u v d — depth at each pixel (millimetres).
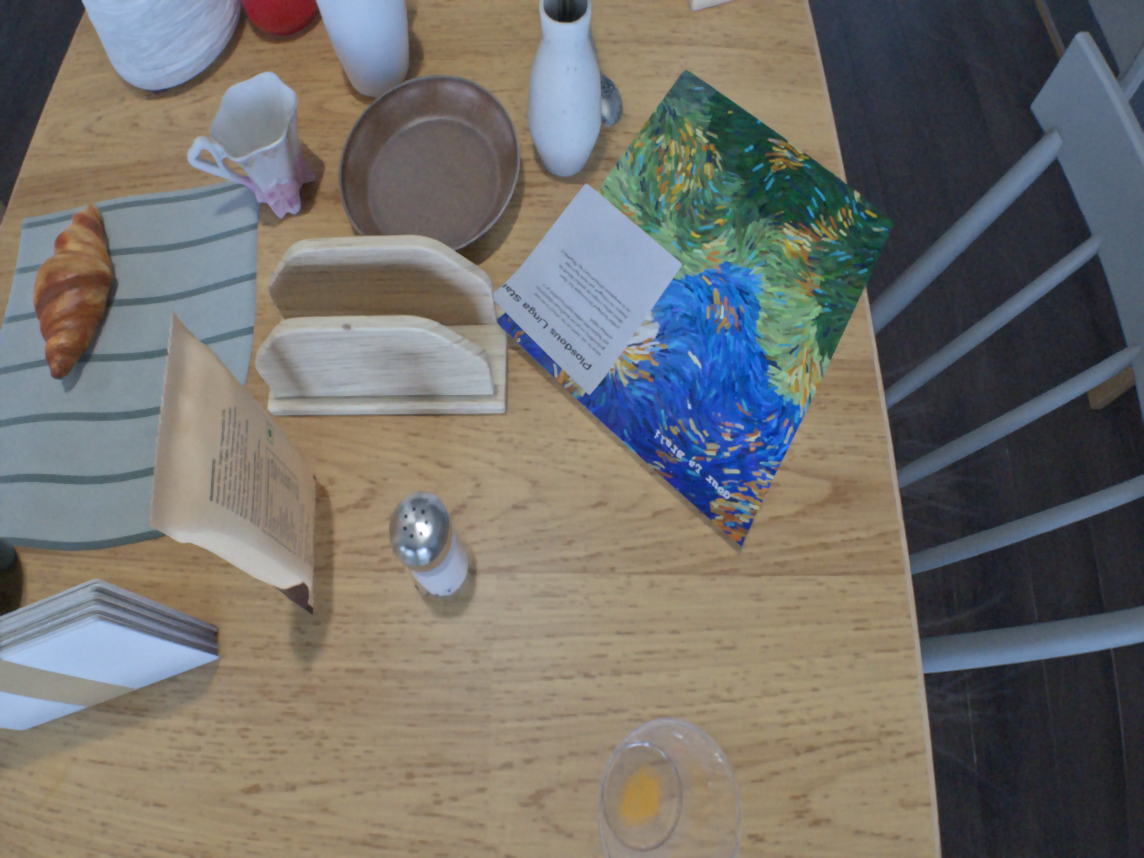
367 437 421
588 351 439
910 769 358
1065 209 1419
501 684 374
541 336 437
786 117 511
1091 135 422
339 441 420
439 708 369
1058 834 993
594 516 406
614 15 545
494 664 377
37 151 505
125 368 436
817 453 420
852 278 462
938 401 1251
